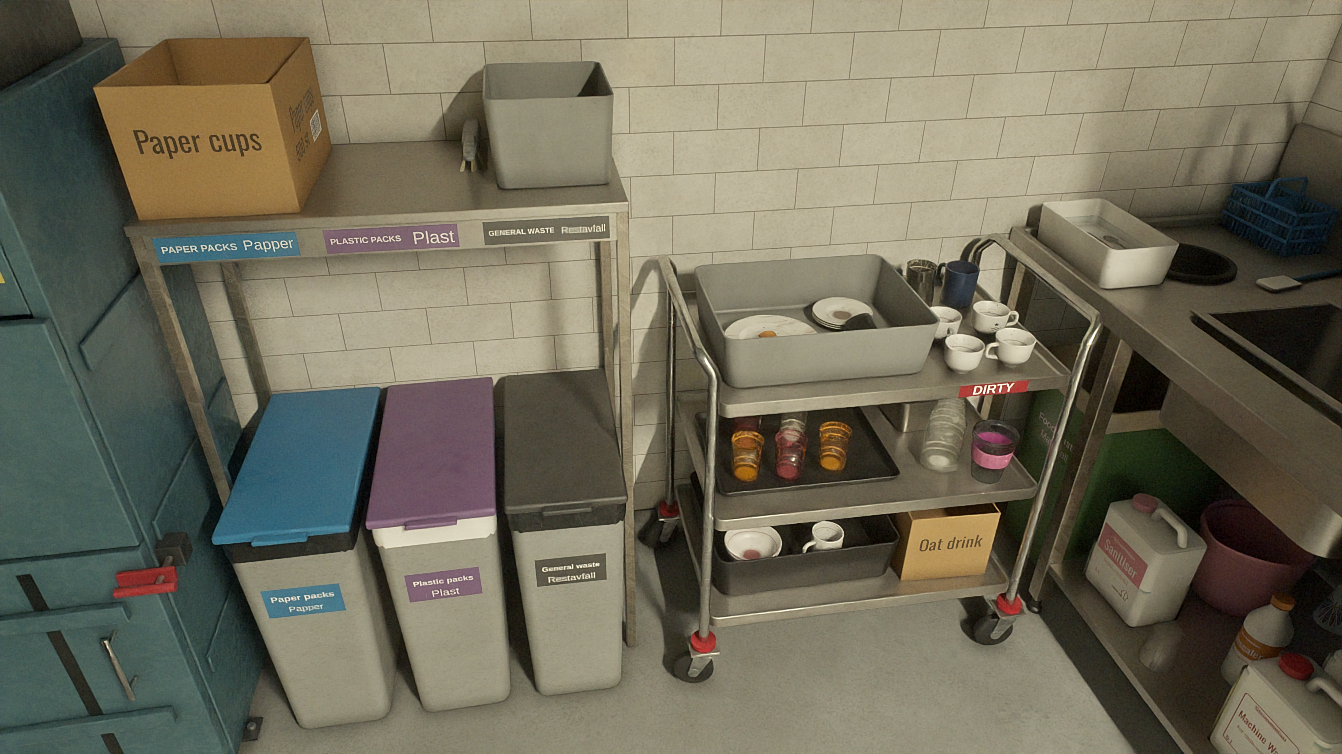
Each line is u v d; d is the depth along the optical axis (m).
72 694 1.768
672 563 2.520
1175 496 2.317
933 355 1.945
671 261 2.077
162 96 1.415
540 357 2.238
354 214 1.548
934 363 1.916
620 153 1.991
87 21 1.689
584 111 1.593
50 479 1.512
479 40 1.816
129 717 1.804
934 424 2.217
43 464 1.495
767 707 2.113
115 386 1.566
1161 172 2.253
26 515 1.541
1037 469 2.451
